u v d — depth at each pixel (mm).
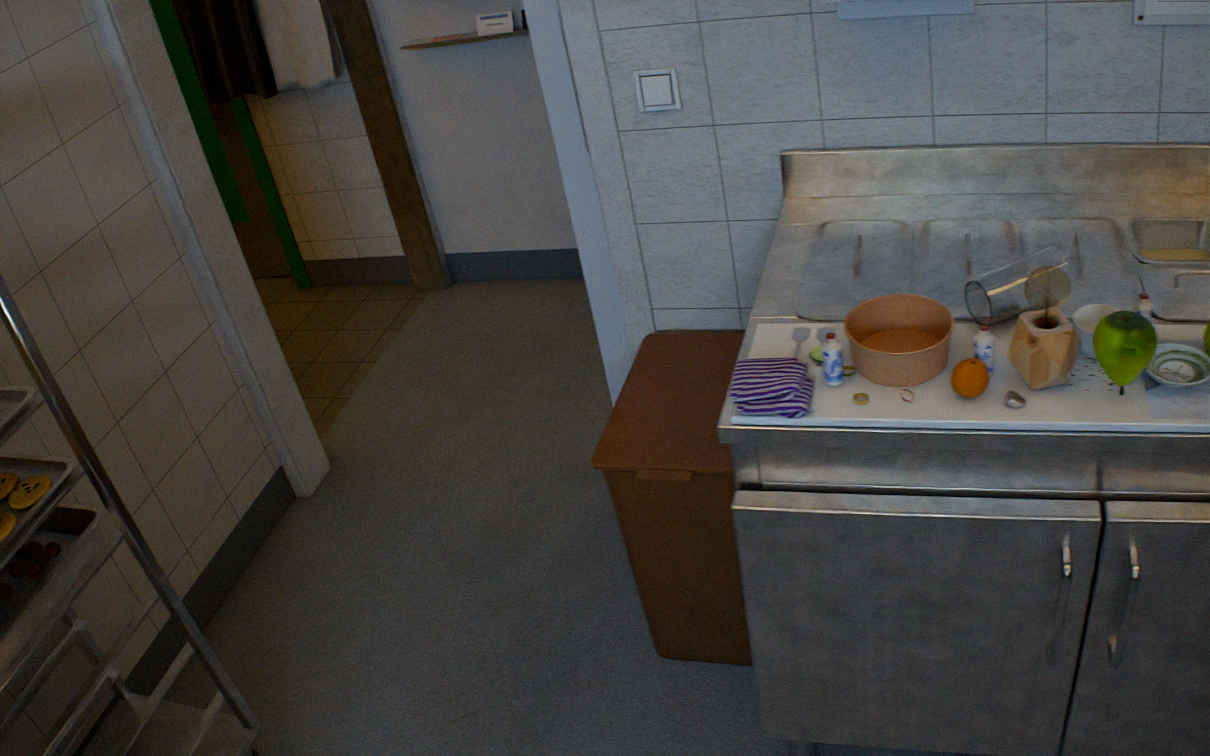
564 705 2108
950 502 1379
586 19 1810
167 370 2365
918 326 1432
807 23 1717
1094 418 1222
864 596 1494
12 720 1782
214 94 3389
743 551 1505
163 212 2335
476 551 2550
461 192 3522
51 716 1988
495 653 2261
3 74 1852
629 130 1935
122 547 2218
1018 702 1548
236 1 3166
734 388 1385
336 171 3608
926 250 1634
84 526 1707
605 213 2046
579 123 2104
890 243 1672
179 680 2347
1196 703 1447
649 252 2087
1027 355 1266
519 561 2493
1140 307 1284
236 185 3876
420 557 2569
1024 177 1738
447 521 2665
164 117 2253
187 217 2357
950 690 1571
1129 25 1553
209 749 1966
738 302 2100
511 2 3054
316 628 2421
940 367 1348
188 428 2439
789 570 1503
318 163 3608
